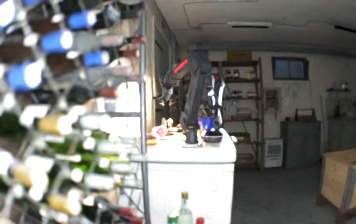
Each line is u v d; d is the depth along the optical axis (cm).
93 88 51.5
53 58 43.8
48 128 29.4
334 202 133.4
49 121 29.3
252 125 368.7
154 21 211.4
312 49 334.6
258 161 365.1
